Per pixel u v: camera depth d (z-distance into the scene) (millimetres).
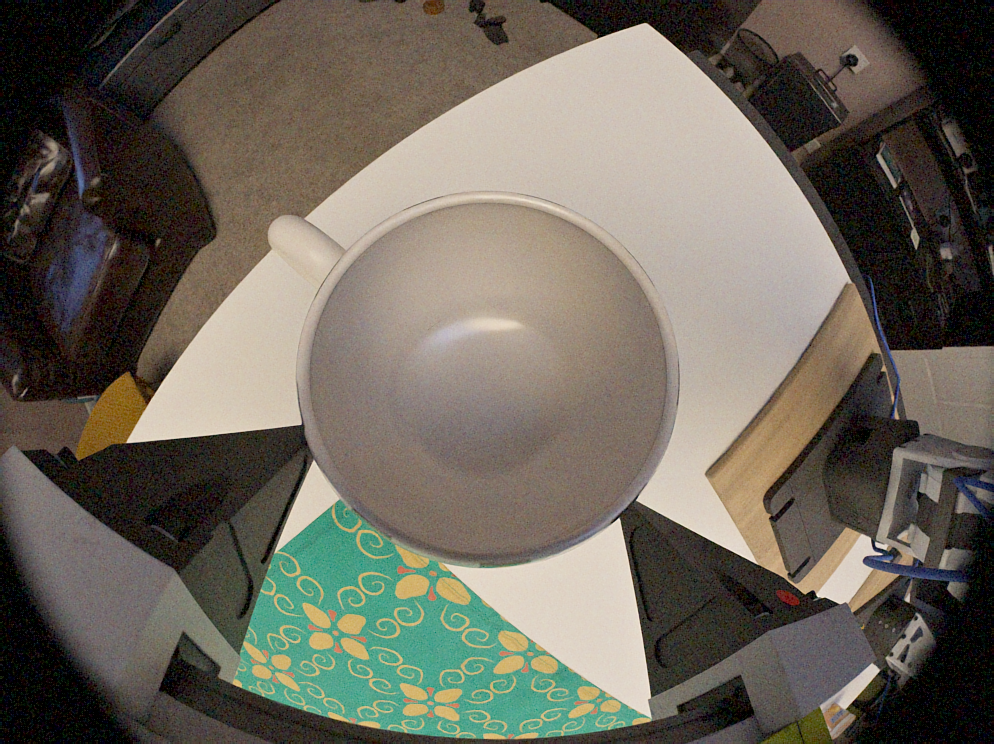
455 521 107
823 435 218
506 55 987
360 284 99
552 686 230
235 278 959
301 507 220
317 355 87
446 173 221
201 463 51
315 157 965
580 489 109
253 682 217
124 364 848
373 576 222
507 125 222
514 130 222
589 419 129
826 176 830
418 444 133
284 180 961
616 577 231
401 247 101
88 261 534
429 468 128
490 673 227
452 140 221
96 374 711
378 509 85
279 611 218
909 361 953
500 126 222
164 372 947
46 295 518
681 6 621
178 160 798
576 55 223
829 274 238
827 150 855
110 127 429
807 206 236
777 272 234
